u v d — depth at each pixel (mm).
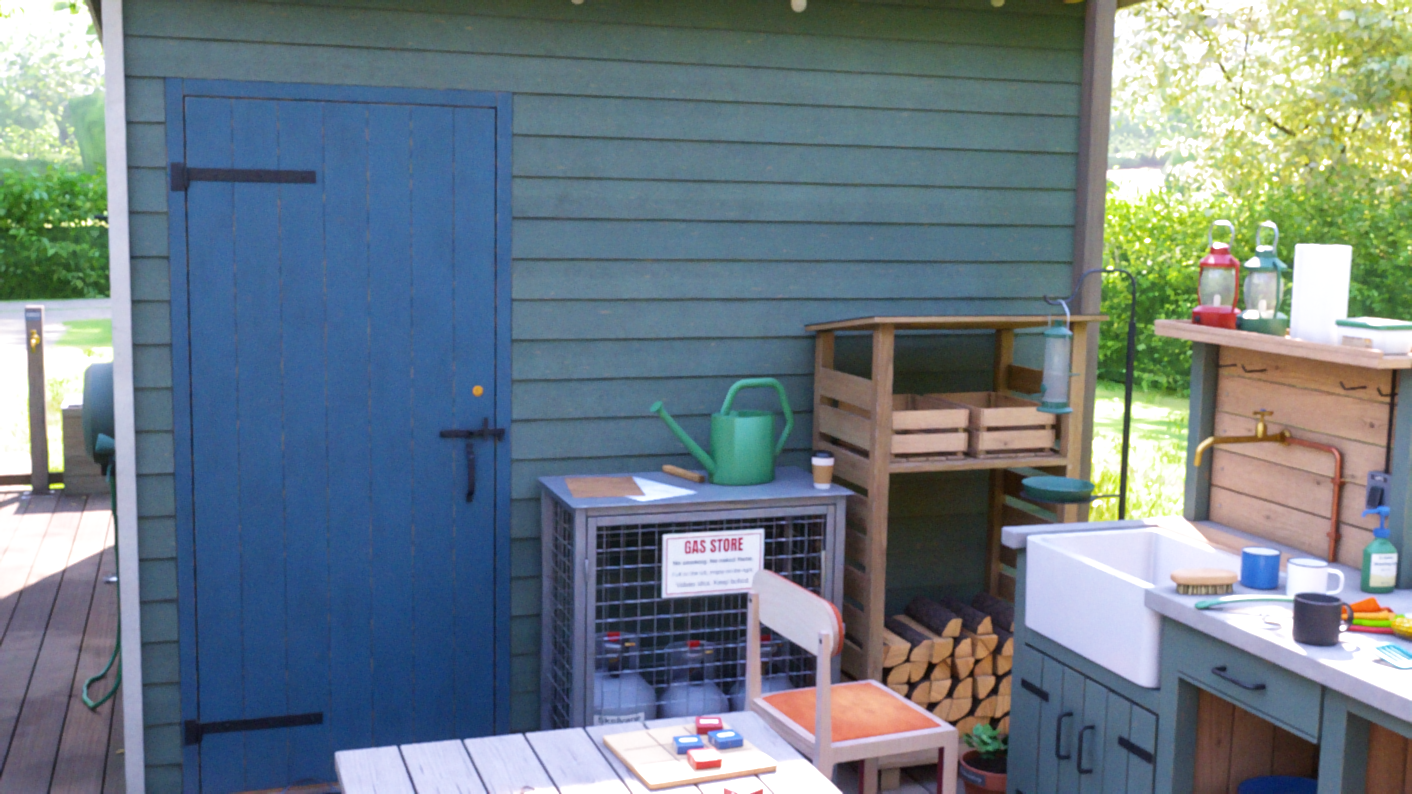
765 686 4482
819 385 4671
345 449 4291
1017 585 3922
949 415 4417
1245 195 16957
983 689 4635
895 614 4946
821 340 4651
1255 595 3277
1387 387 3433
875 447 4299
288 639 4307
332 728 4381
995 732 4247
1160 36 16770
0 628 5899
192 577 4197
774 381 4464
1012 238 4914
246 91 4081
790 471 4626
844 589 4529
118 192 3986
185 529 4175
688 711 4378
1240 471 3923
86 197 27391
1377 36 15908
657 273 4533
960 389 4921
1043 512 5088
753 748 2708
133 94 3994
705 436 4649
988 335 4933
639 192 4483
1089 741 3613
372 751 2694
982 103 4813
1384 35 16176
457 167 4293
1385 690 2663
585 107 4397
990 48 4803
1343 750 2821
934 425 4405
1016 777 3949
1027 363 4988
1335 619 2896
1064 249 4980
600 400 4524
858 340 4781
